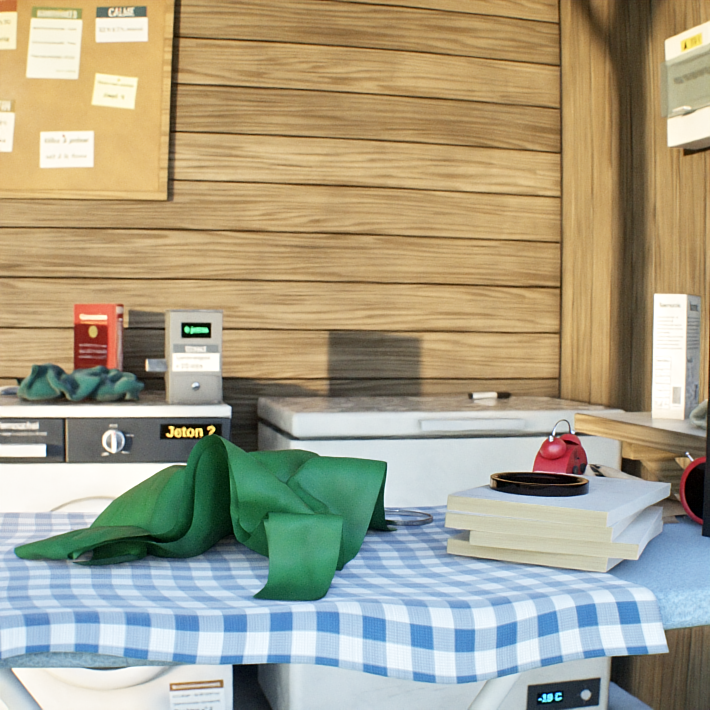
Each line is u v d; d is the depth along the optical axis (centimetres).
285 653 64.7
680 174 266.5
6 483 239.3
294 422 253.6
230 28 309.1
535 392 336.2
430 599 70.2
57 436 241.5
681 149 265.7
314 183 317.0
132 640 62.8
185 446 248.8
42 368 249.1
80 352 288.1
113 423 244.5
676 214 269.0
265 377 315.5
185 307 309.2
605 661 276.1
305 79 315.2
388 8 320.5
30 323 298.5
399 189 323.4
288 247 315.9
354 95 318.9
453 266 328.3
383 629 66.8
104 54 299.2
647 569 80.3
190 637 63.7
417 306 326.0
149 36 302.2
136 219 304.7
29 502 240.7
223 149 310.1
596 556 78.0
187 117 307.2
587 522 77.5
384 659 66.0
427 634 67.0
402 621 67.3
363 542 90.3
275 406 277.7
